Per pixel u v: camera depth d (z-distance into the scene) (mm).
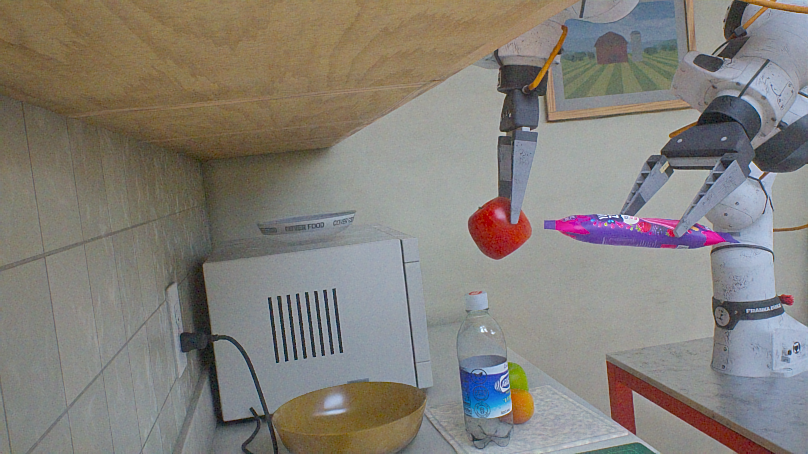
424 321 1326
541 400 1230
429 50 467
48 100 501
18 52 339
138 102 564
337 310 1296
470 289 1932
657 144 2007
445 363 1537
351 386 1195
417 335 1325
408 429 1020
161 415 853
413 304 1321
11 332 423
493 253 933
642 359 1565
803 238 2105
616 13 883
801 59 854
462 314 1931
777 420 1160
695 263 2047
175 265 1120
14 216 451
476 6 350
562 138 1956
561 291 1979
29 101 496
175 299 1039
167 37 342
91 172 661
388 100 772
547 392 1268
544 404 1209
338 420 1172
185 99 577
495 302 1946
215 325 1259
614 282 2005
